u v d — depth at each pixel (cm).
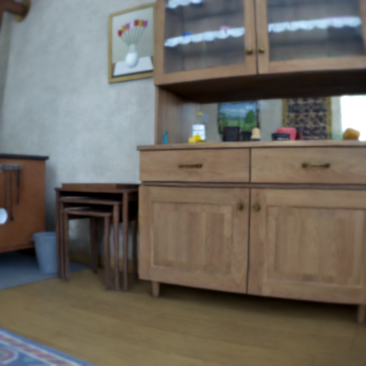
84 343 137.3
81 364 118.3
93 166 271.2
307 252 161.0
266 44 180.8
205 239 183.2
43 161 263.9
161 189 194.1
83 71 276.8
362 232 150.8
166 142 200.1
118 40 258.1
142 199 199.2
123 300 194.8
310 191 160.6
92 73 272.6
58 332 146.0
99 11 271.1
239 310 180.8
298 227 163.0
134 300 195.5
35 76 302.1
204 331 154.1
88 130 273.6
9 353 119.6
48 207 292.9
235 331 153.6
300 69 173.4
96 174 270.0
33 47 304.9
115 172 262.2
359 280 150.9
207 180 182.6
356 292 150.6
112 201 210.2
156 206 196.0
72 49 282.8
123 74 257.8
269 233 169.6
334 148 155.6
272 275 168.6
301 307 181.9
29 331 143.7
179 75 203.0
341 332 145.4
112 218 216.3
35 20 305.6
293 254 163.9
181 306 187.4
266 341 141.9
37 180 259.3
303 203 162.0
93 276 242.4
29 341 132.5
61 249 230.6
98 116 269.4
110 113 264.4
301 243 162.3
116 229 211.3
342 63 164.0
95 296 199.5
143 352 132.3
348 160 152.9
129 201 219.1
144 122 251.5
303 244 161.9
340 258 154.3
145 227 198.5
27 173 251.1
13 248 240.0
